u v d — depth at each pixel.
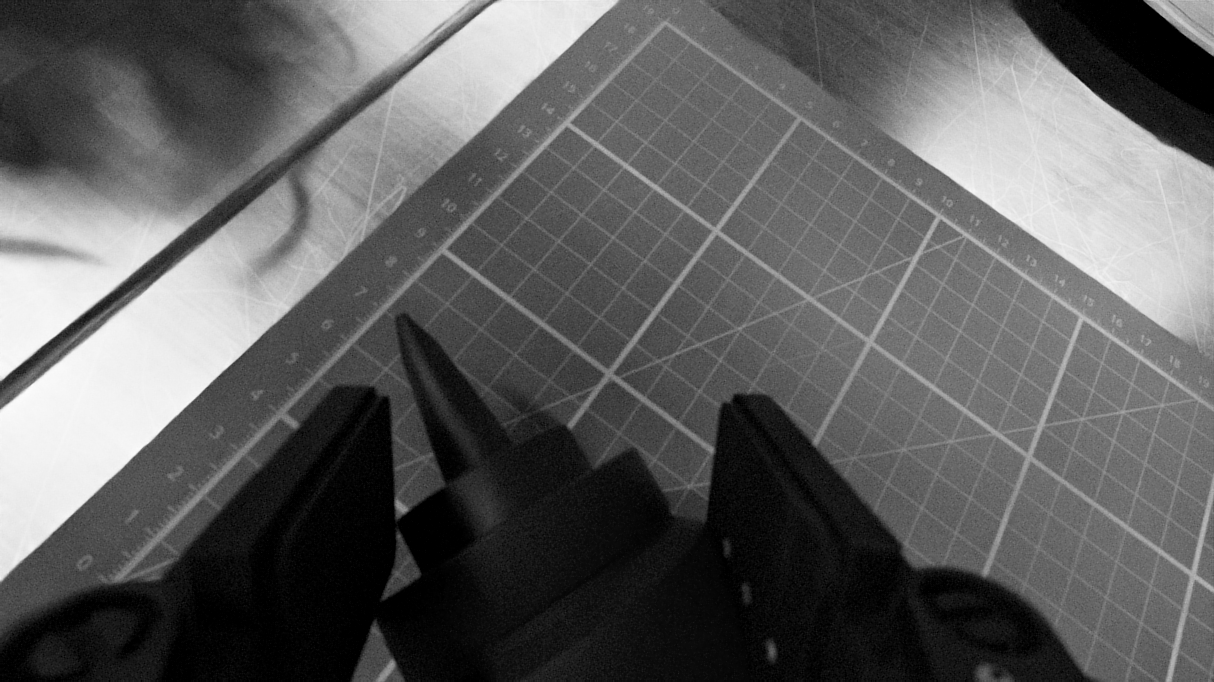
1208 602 0.149
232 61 0.151
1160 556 0.150
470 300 0.139
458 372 0.102
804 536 0.063
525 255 0.145
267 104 0.149
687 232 0.156
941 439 0.150
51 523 0.113
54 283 0.126
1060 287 0.173
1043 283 0.172
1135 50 0.222
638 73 0.170
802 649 0.063
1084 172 0.196
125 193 0.135
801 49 0.190
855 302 0.158
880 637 0.056
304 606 0.058
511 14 0.173
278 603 0.053
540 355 0.137
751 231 0.159
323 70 0.155
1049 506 0.149
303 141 0.148
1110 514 0.152
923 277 0.165
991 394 0.157
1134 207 0.195
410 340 0.102
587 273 0.146
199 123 0.144
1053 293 0.172
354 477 0.072
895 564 0.058
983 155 0.190
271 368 0.126
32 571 0.107
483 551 0.075
